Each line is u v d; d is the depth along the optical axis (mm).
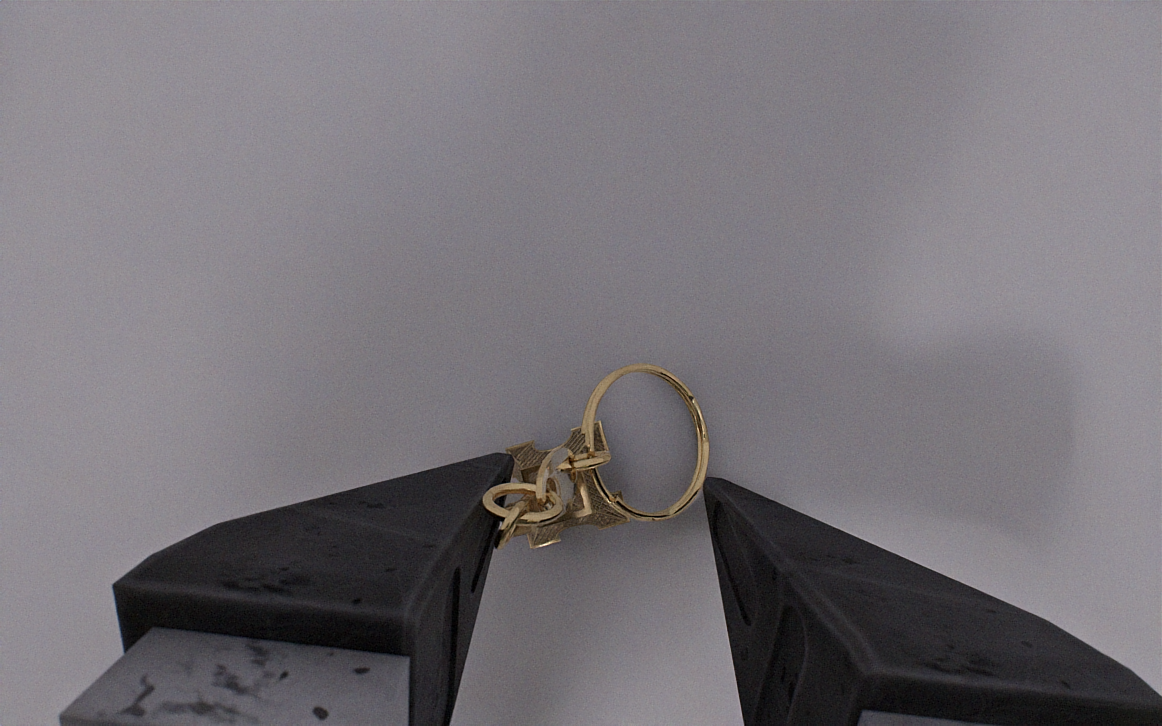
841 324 113
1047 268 110
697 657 107
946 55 119
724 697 105
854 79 121
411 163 132
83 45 150
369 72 137
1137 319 107
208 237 135
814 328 114
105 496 128
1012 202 113
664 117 125
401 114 134
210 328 131
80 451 131
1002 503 105
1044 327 108
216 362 130
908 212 115
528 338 121
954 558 104
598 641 110
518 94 131
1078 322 108
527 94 131
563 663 110
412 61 136
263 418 126
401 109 134
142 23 148
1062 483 104
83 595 125
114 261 138
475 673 112
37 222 143
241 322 131
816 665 52
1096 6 117
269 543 52
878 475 108
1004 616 54
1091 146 113
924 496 106
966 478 106
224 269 133
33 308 139
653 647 108
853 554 68
